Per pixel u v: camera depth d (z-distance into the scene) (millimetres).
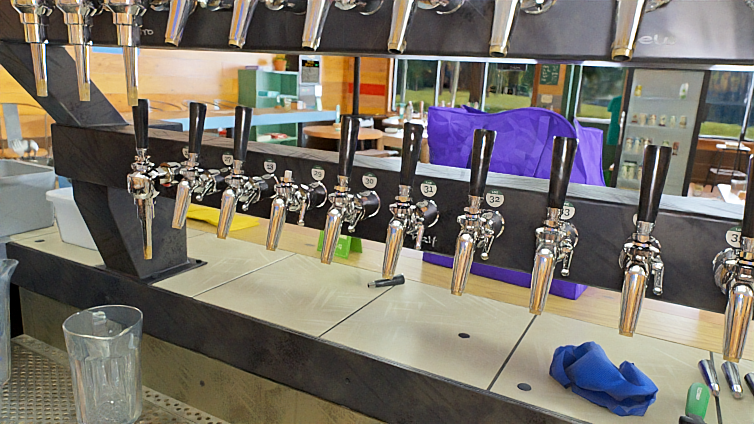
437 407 837
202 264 1244
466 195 665
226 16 636
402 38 429
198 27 659
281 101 8872
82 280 1212
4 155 4270
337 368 916
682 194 5725
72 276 1228
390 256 614
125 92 6390
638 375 781
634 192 649
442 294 1158
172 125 1145
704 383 860
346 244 1349
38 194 1416
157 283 1133
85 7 614
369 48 558
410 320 1024
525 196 631
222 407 1065
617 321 1072
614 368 783
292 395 971
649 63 452
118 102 6331
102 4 667
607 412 768
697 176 8162
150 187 795
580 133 1203
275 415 1000
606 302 1164
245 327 1000
